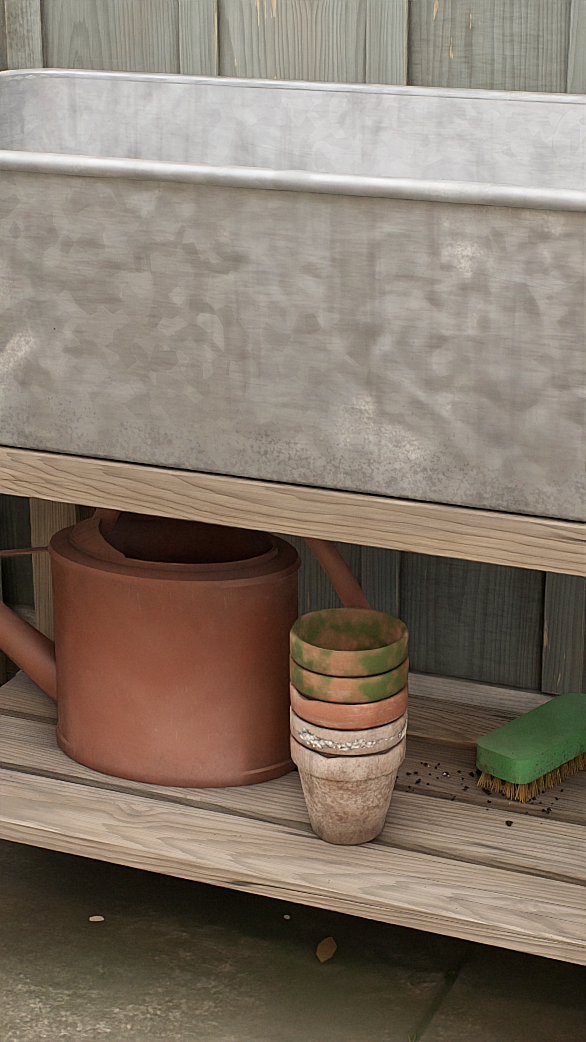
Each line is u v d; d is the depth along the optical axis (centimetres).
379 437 144.9
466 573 206.0
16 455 158.1
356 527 148.0
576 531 141.1
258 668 177.1
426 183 135.4
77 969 187.7
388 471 145.6
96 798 178.1
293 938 193.0
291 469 148.8
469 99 180.2
